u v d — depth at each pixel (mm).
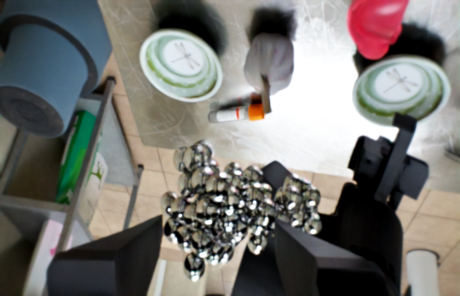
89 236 2017
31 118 1682
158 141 669
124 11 489
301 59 492
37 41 1620
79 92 1758
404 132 335
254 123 592
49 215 1887
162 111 611
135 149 2587
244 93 552
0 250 2006
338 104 535
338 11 436
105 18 502
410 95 489
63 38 1662
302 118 566
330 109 544
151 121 634
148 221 242
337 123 561
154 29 500
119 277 191
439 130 536
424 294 2702
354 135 572
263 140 617
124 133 2483
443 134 540
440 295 3281
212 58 496
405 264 3025
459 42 439
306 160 633
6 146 1973
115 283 185
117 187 2989
